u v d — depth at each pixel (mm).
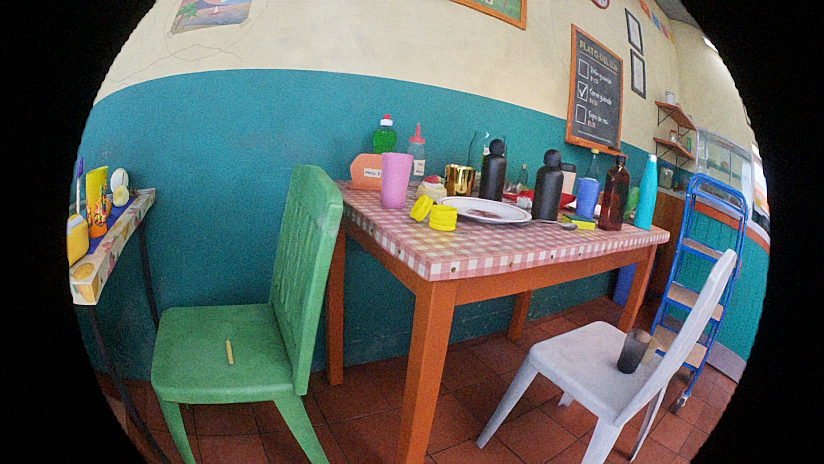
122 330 844
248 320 858
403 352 1530
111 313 804
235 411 1000
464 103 1304
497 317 1774
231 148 946
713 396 1022
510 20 1263
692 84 2274
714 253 1074
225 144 931
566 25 1446
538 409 1224
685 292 1239
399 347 1509
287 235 877
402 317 1466
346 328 1347
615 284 2438
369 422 1107
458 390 1332
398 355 1521
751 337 942
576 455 952
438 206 725
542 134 1558
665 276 2211
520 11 1282
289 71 959
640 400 549
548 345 914
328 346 1224
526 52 1374
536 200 872
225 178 964
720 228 1361
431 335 626
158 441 664
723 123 2002
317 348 1308
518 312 1694
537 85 1459
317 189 647
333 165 1135
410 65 1150
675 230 2119
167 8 597
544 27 1381
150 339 929
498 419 973
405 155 844
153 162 810
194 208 934
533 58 1403
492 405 1250
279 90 965
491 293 691
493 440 1063
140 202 657
